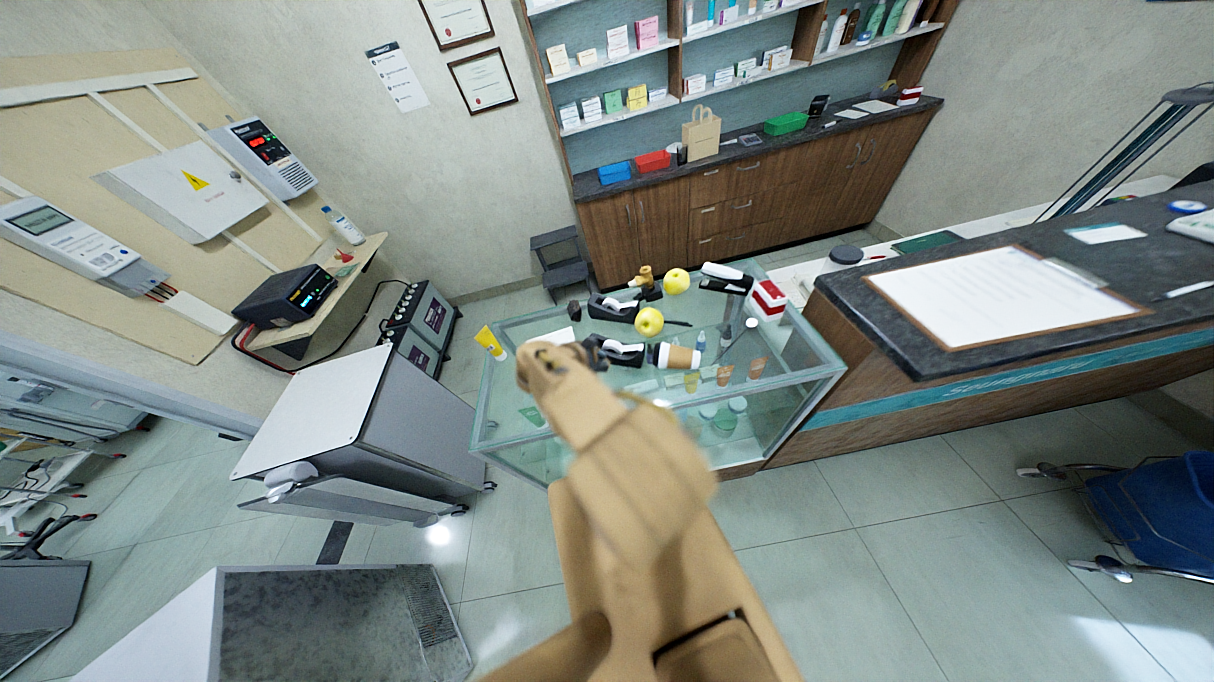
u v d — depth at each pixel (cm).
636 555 13.7
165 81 124.7
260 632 70.2
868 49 172.6
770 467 127.5
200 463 212.5
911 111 163.7
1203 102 63.4
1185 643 85.6
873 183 196.9
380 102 160.9
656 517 14.1
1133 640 87.7
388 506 108.8
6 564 153.4
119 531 188.0
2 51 91.2
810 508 123.8
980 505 113.7
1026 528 107.2
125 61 115.6
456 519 150.3
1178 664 83.7
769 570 113.9
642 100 163.0
